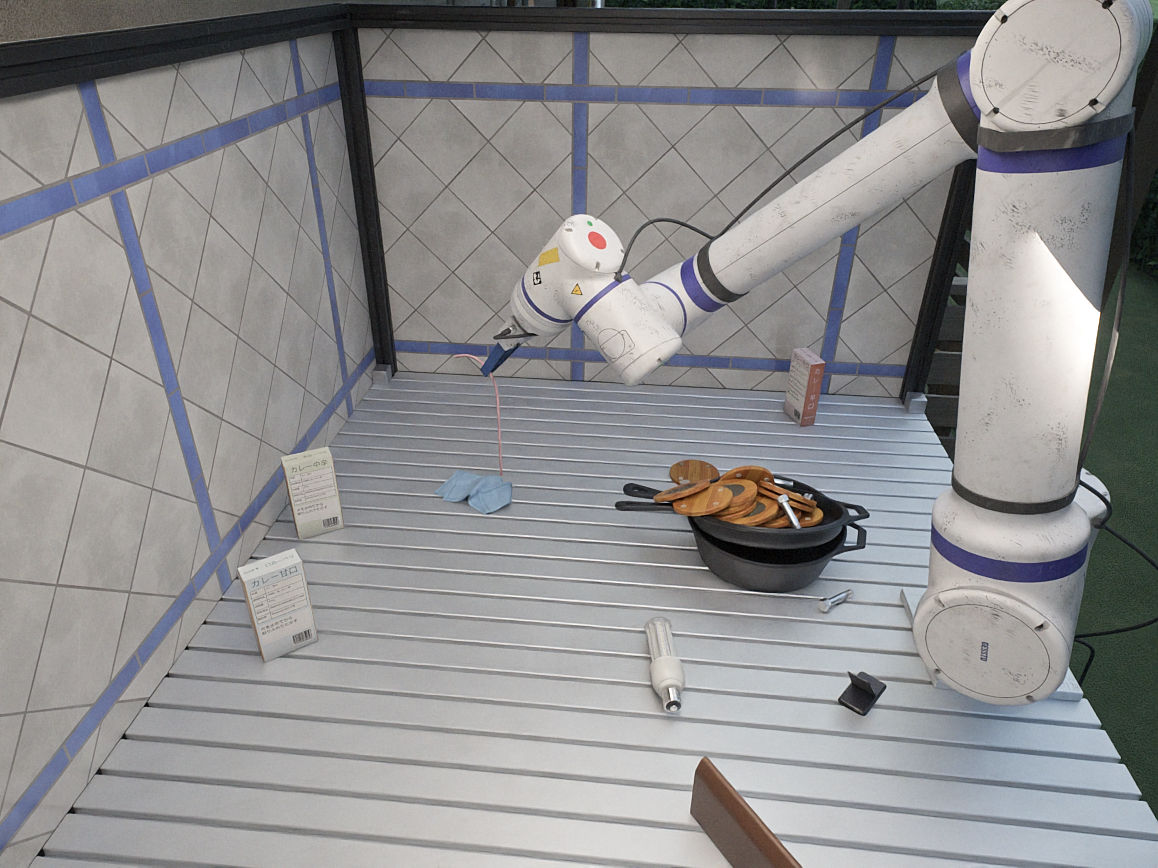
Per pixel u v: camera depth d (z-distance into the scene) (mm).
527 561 1381
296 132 1471
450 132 1714
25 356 865
